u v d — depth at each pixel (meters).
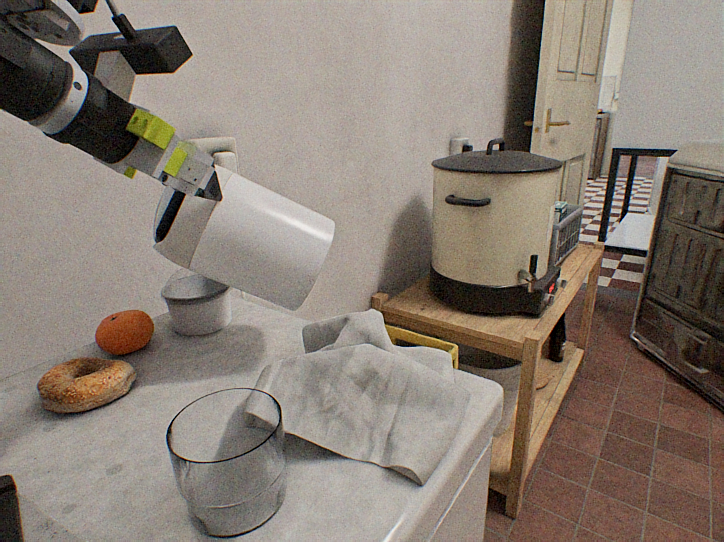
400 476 0.383
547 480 1.429
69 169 0.634
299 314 1.103
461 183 1.157
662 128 2.575
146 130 0.352
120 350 0.569
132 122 0.364
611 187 2.837
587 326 1.896
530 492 1.388
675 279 1.884
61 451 0.422
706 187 1.712
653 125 2.596
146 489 0.377
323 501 0.361
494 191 1.124
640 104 2.602
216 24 0.777
